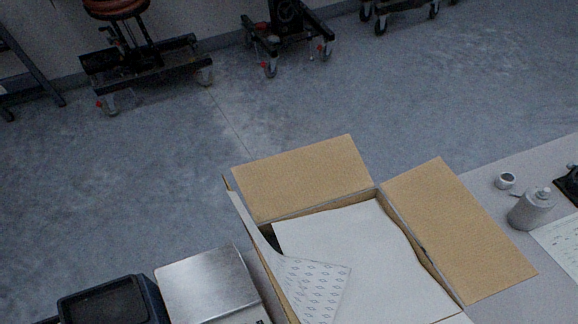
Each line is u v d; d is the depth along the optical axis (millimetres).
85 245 2034
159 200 2174
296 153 731
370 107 2526
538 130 2400
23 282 1932
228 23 2735
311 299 654
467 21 2988
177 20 2577
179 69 2449
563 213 993
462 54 2786
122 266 1969
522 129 2406
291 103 2556
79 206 2161
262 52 2832
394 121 2459
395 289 667
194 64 2464
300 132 2423
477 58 2761
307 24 2719
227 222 2094
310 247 718
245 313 806
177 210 2138
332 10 2986
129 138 2418
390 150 2336
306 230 732
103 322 760
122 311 771
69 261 1988
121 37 2258
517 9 3058
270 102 2564
